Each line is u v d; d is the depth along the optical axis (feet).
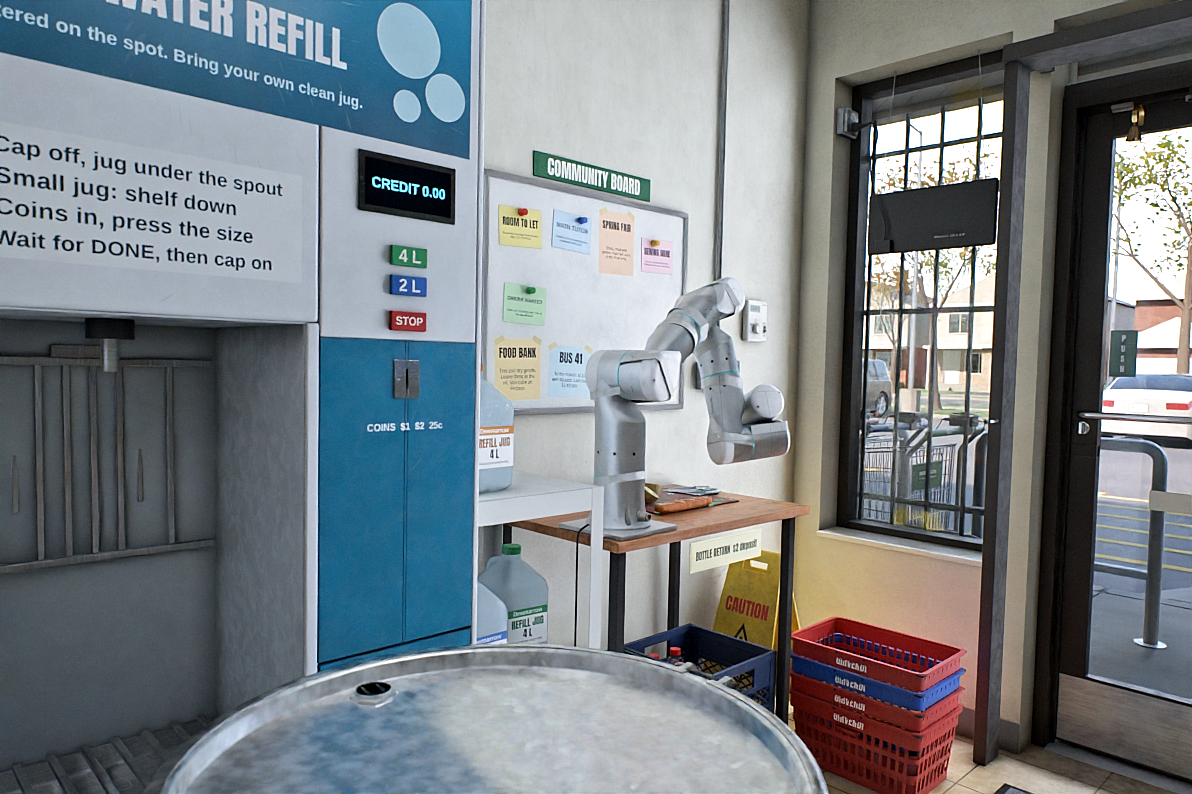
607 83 8.003
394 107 4.043
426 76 4.158
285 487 3.978
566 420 7.855
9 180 2.984
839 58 10.105
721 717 3.112
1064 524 8.859
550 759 2.752
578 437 7.976
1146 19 7.251
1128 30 7.352
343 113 3.860
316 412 3.845
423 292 4.186
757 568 9.447
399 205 4.079
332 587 3.946
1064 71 8.652
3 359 3.927
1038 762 8.563
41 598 4.115
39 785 4.131
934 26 9.243
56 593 4.159
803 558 10.605
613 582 6.147
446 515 4.381
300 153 3.729
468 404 4.443
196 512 4.609
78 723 4.257
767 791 2.577
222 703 4.668
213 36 3.443
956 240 9.344
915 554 9.515
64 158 3.098
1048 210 8.529
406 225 4.125
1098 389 8.646
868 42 9.824
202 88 3.424
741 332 9.730
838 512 10.698
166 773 2.435
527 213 7.252
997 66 9.262
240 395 4.383
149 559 4.453
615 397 6.309
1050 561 8.814
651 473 8.744
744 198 9.637
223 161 3.498
